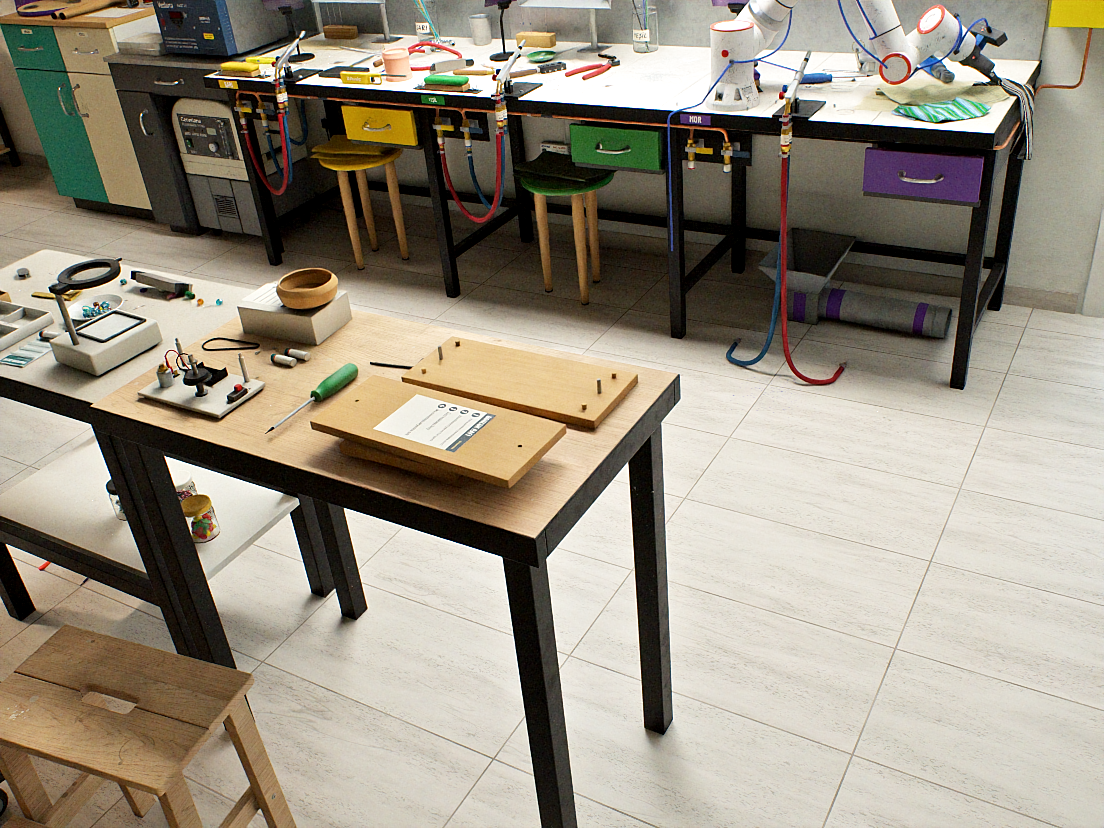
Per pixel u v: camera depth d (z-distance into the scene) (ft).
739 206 12.138
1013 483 8.735
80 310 7.041
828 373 10.476
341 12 13.822
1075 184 10.433
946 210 11.199
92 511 7.865
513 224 14.172
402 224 13.582
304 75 12.061
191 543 6.401
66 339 6.372
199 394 5.732
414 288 13.073
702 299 12.103
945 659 7.182
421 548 8.716
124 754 5.152
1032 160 10.521
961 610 7.559
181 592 6.519
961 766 6.444
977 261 9.307
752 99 9.538
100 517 7.790
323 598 8.296
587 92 10.500
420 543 8.773
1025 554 7.994
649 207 13.015
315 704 7.355
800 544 8.327
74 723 5.355
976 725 6.693
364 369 5.911
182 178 14.766
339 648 7.805
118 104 14.783
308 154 15.475
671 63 11.149
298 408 5.514
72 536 7.620
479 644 7.708
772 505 8.777
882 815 6.206
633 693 7.177
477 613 7.990
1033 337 10.708
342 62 12.544
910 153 9.015
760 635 7.529
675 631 7.640
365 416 5.173
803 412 9.922
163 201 14.990
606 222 13.445
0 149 18.819
